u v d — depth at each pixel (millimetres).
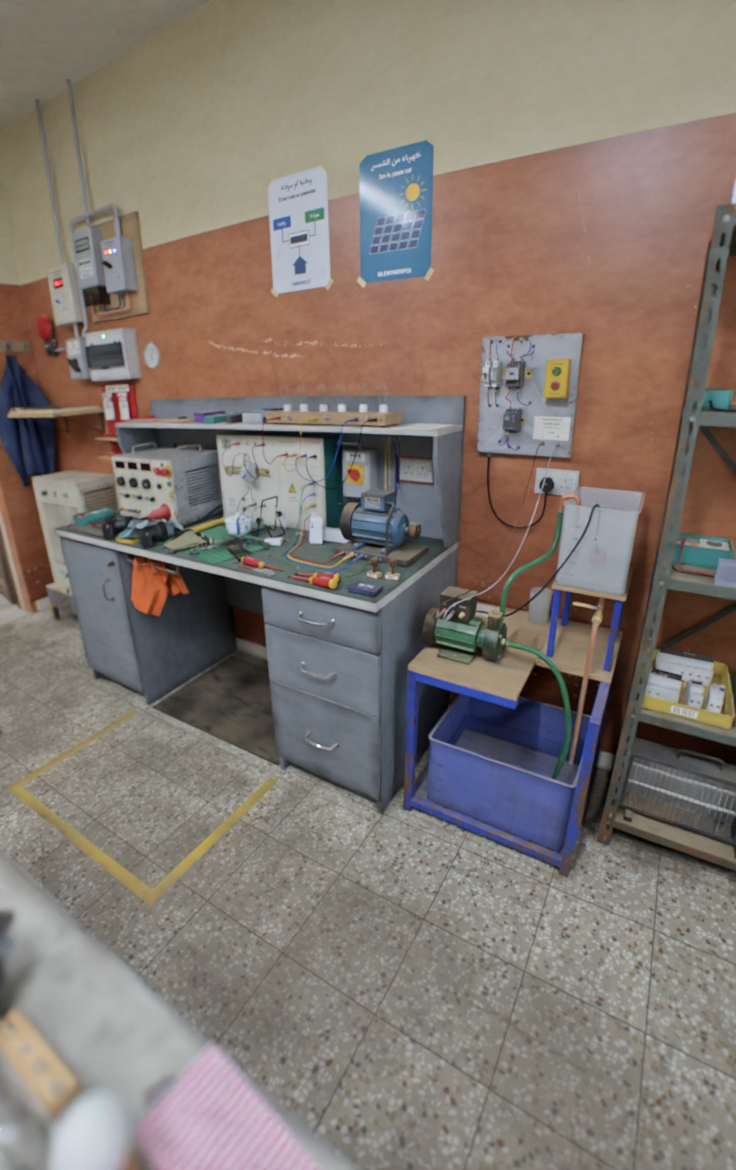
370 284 1942
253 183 2069
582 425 1700
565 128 1462
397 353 1973
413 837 1762
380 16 1623
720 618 1639
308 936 1442
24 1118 405
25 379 3236
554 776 1631
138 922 1485
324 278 2034
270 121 1944
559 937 1408
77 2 1880
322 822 1837
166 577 2169
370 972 1343
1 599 3859
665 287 1457
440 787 1785
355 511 1894
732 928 1396
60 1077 475
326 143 1857
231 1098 475
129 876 1633
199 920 1492
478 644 1640
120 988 572
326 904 1536
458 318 1809
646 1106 1046
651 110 1344
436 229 1751
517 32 1445
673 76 1296
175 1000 1283
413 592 1760
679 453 1247
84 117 2447
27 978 581
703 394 1182
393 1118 1051
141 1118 461
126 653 2459
